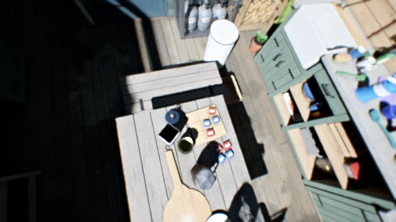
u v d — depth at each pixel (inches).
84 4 64.75
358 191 47.98
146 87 51.11
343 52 46.78
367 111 41.70
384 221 40.83
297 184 68.58
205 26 80.32
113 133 61.51
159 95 51.09
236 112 73.49
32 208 48.22
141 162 34.39
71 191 53.85
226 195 35.31
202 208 33.43
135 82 50.94
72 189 54.06
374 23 48.50
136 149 34.81
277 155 70.86
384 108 41.32
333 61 44.93
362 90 41.41
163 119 37.79
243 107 74.90
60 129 58.71
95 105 63.69
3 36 64.89
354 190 49.10
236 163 37.80
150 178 33.63
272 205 64.15
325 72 47.69
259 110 75.96
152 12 77.36
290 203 65.66
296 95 62.23
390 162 38.23
